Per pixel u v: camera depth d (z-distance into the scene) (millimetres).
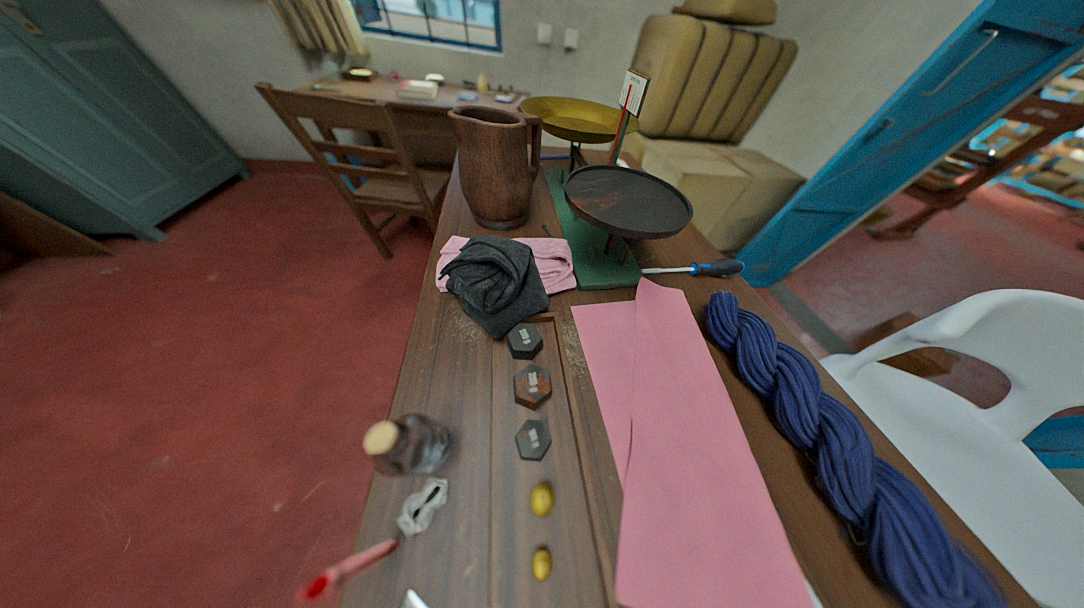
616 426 248
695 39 1298
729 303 313
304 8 1311
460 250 340
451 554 177
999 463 477
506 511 188
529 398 224
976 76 837
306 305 1233
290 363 1044
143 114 1333
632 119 502
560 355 271
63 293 1114
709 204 1458
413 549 176
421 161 2110
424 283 339
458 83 1750
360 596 160
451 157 2130
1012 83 866
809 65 1474
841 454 214
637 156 1773
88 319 1055
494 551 173
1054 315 417
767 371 272
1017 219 3768
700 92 1504
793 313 1669
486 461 216
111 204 1209
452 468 210
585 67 1814
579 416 251
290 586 669
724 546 197
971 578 172
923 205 3618
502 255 277
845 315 1729
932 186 2268
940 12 1028
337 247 1524
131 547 677
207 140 1612
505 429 224
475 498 199
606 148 2326
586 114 553
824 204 1231
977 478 454
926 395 565
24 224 1091
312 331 1149
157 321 1087
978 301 402
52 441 794
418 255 1570
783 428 258
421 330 291
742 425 266
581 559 176
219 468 803
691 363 305
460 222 442
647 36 1547
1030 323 435
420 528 180
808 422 236
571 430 231
